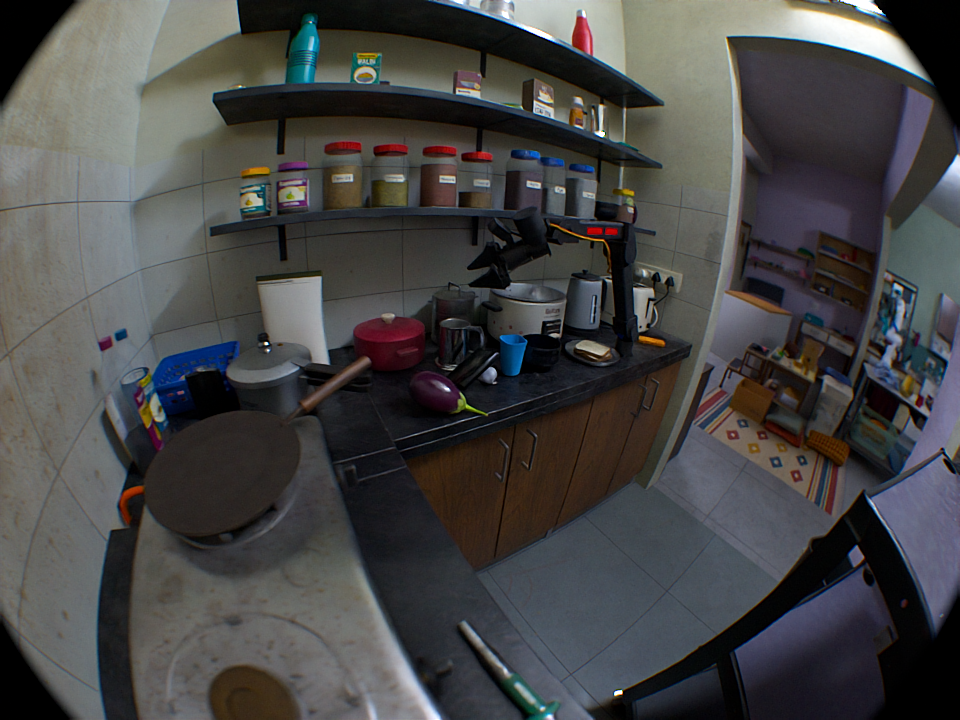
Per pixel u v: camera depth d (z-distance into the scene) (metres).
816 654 0.200
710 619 0.835
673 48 0.823
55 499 0.165
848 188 1.896
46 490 0.150
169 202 0.573
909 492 0.139
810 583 0.216
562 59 0.796
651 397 1.236
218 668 0.148
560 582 1.117
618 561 1.185
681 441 1.745
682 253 1.193
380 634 0.231
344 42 0.609
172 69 0.376
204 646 0.163
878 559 0.115
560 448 1.007
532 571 1.171
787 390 2.309
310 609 0.241
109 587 0.196
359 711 0.156
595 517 1.423
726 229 0.986
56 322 0.234
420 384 0.694
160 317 0.675
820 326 2.609
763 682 0.220
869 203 1.661
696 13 0.620
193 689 0.114
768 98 1.519
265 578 0.260
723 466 1.678
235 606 0.218
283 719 0.120
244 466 0.357
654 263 1.329
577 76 0.919
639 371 1.039
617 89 0.960
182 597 0.200
